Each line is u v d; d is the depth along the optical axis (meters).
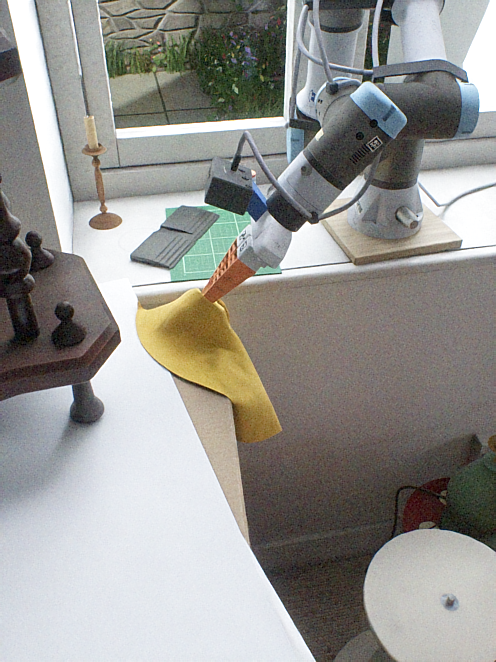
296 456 1.338
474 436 1.418
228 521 0.601
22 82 0.780
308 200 0.688
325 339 1.147
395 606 1.045
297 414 1.257
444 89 0.727
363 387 1.247
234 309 1.063
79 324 0.635
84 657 0.505
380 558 1.112
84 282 0.711
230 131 1.199
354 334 1.154
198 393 0.737
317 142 0.674
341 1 0.810
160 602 0.540
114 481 0.637
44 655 0.506
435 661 0.978
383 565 1.102
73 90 1.084
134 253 1.046
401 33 0.795
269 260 0.691
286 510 1.451
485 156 1.330
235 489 0.632
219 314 0.793
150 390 0.738
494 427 1.415
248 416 0.770
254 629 0.522
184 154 1.209
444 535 1.148
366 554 1.610
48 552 0.576
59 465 0.653
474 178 1.287
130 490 0.629
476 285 1.140
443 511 1.346
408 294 1.121
